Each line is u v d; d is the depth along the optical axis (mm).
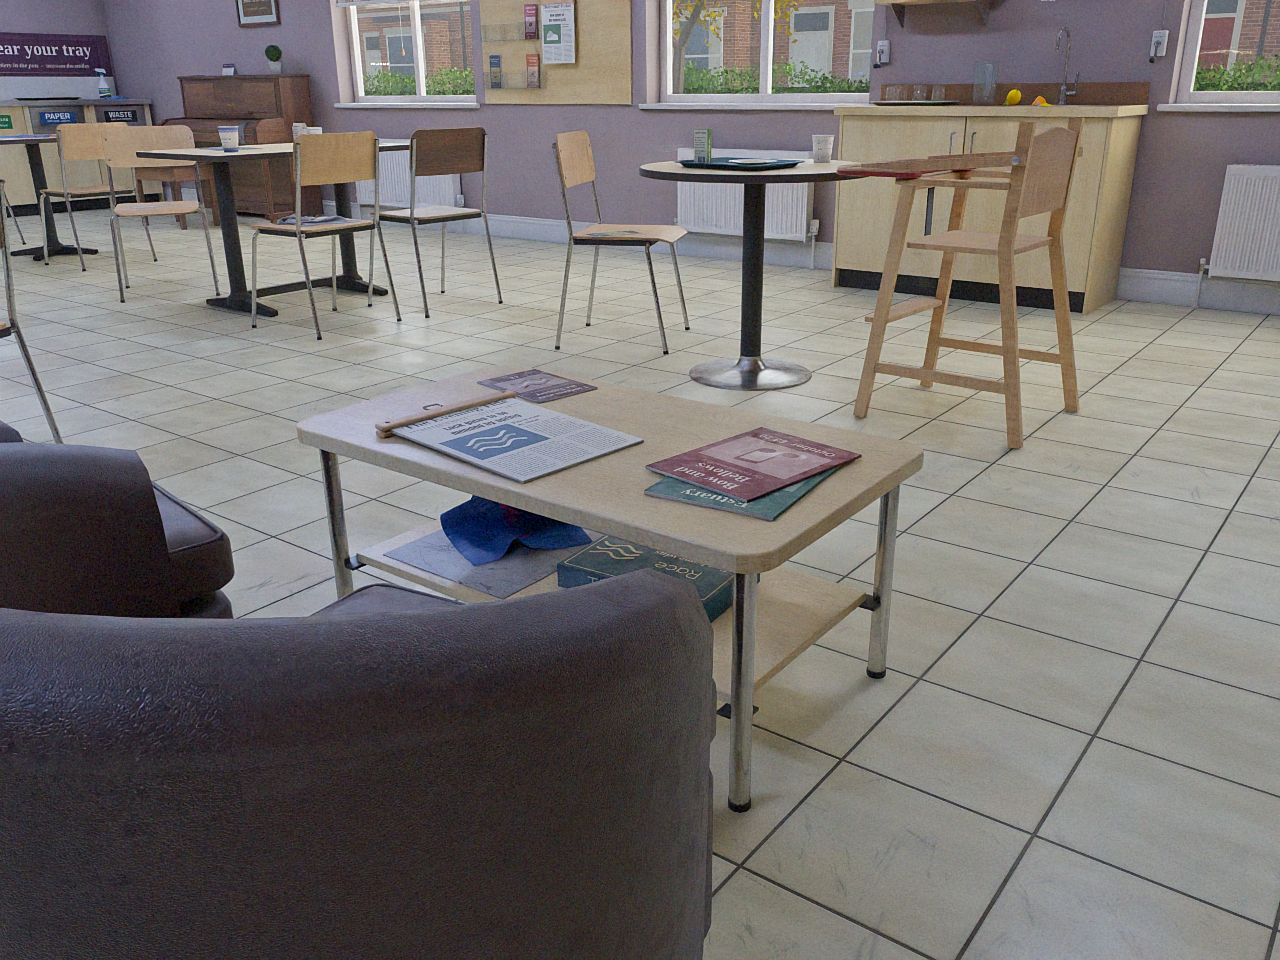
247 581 2277
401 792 534
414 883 556
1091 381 3743
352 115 8177
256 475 2905
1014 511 2610
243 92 8392
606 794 634
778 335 4481
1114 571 2284
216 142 8845
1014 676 1883
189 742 490
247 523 2583
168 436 3242
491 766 559
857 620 2085
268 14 8413
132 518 1010
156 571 1036
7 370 4034
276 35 8449
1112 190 4731
